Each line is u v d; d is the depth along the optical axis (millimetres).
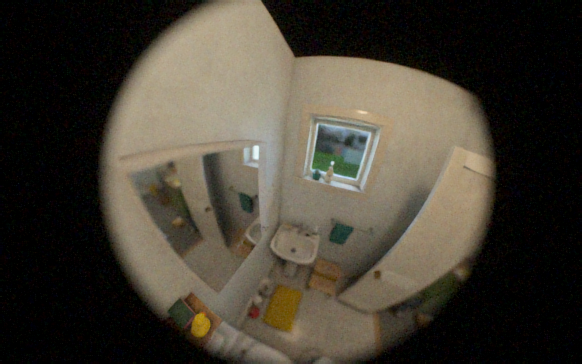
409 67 446
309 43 506
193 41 152
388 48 379
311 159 1061
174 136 217
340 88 683
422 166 648
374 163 775
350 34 374
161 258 198
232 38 240
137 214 149
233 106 380
